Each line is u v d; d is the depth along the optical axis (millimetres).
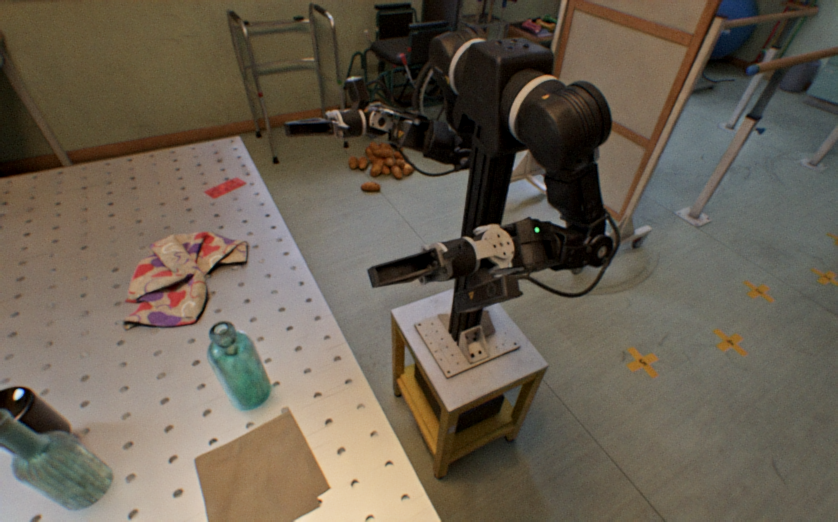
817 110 3892
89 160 2623
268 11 2619
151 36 2407
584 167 621
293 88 2984
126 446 605
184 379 679
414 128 914
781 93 4169
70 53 2279
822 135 3494
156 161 1144
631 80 1782
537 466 1419
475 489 1356
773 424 1577
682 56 1571
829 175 3001
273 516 542
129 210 985
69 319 752
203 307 778
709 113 3704
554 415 1556
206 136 2881
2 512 533
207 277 852
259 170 2652
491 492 1352
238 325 762
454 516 1296
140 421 626
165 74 2553
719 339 1859
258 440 608
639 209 2563
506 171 811
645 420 1561
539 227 657
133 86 2510
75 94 2397
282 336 750
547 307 1943
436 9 2833
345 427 636
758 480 1424
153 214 979
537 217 2447
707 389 1671
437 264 534
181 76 2601
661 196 2682
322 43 2895
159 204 1007
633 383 1673
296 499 557
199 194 1045
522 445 1468
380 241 2218
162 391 662
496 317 1251
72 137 2514
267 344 736
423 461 1411
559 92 595
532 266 633
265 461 590
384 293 1952
